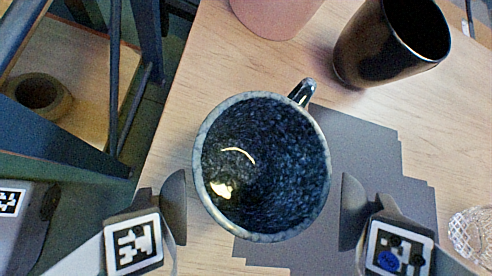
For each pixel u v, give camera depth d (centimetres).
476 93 39.3
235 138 20.0
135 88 78.7
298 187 15.1
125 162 72.5
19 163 63.2
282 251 20.7
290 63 26.1
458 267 6.2
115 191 69.8
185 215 9.9
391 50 19.9
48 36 59.5
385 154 28.2
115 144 55.0
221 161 19.8
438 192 30.1
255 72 24.1
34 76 52.4
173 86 20.6
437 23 23.1
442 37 22.7
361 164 26.4
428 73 35.5
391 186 27.3
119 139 60.2
